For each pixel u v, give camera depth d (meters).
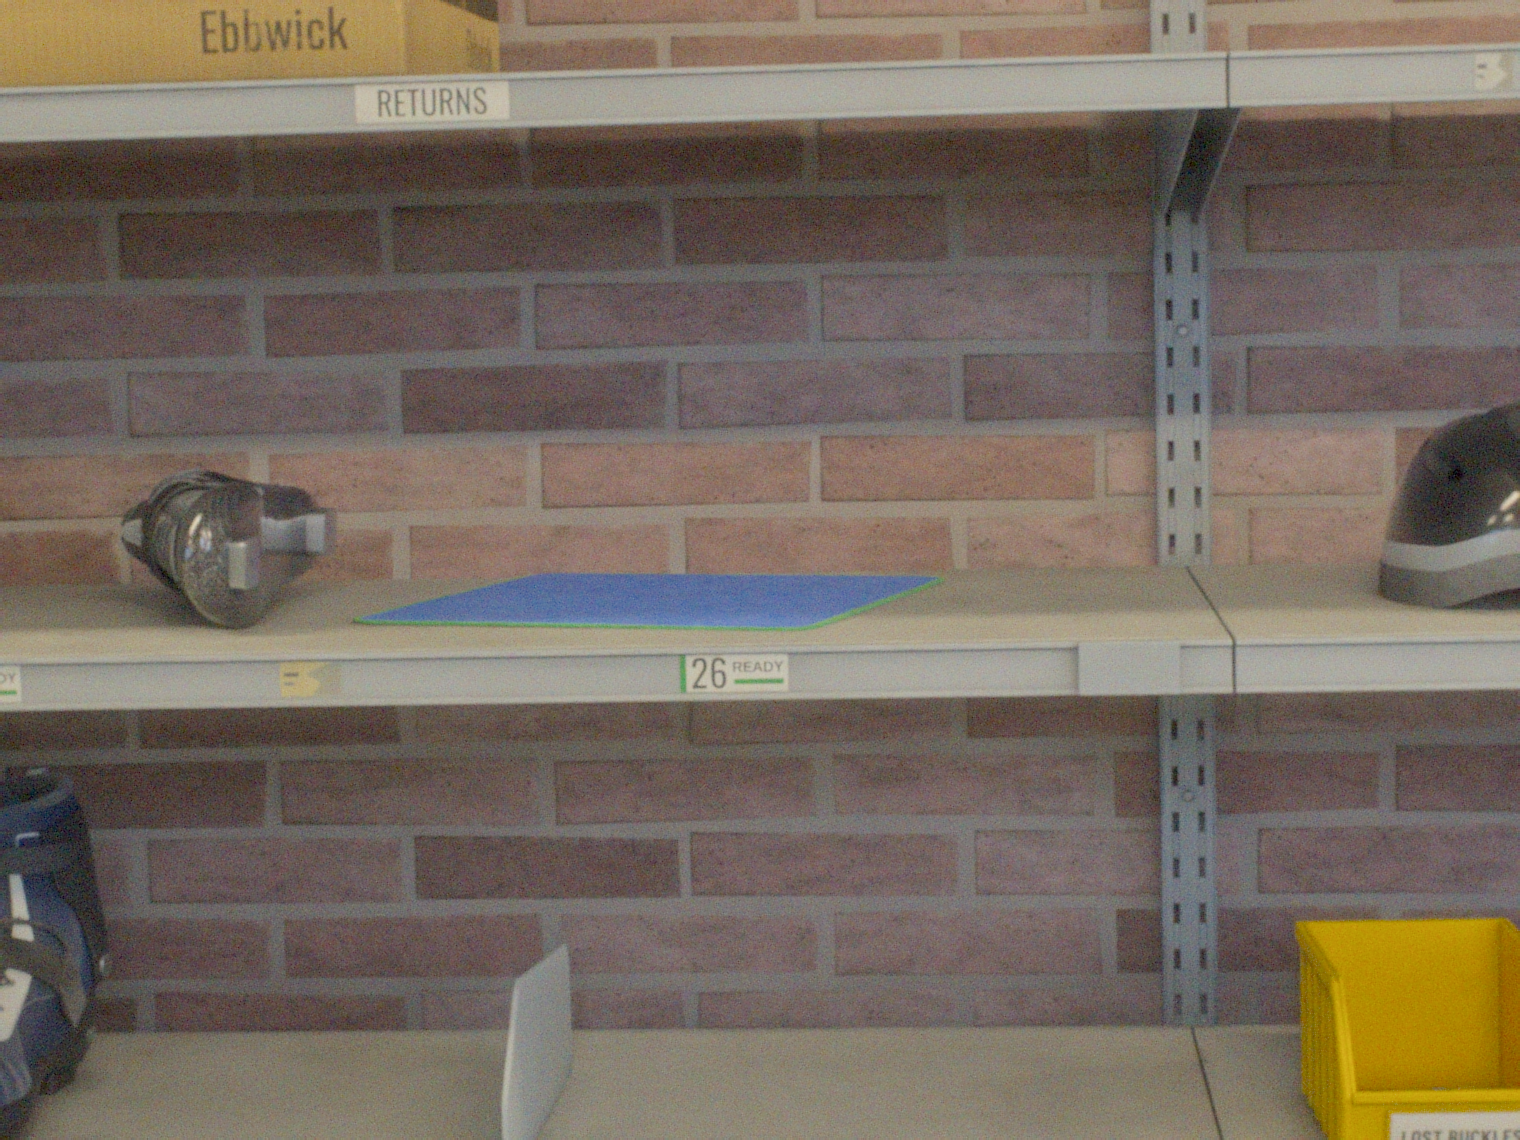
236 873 2.521
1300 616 2.055
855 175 2.433
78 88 1.965
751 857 2.490
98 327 2.487
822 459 2.456
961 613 2.122
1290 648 1.946
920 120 2.426
